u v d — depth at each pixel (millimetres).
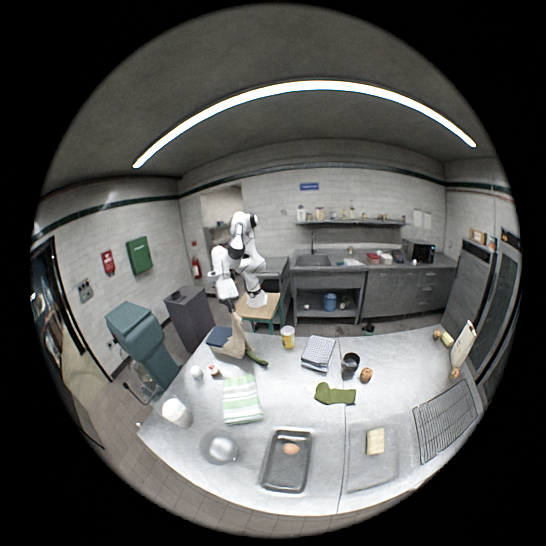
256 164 2202
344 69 435
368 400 439
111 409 563
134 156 1053
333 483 159
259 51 330
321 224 2330
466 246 804
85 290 856
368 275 1765
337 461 242
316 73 553
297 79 633
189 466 203
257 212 2489
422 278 1555
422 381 384
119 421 502
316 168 2039
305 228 2411
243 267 1165
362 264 1836
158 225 2272
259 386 606
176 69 269
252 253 1171
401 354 585
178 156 1683
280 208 2386
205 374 660
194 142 1465
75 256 684
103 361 933
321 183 2107
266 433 394
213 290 3290
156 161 1510
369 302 1881
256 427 419
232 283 784
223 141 1688
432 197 1587
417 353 540
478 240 604
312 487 163
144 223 1948
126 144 737
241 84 669
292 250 2586
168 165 1837
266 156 2123
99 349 927
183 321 1579
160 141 1018
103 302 1168
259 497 134
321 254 2399
